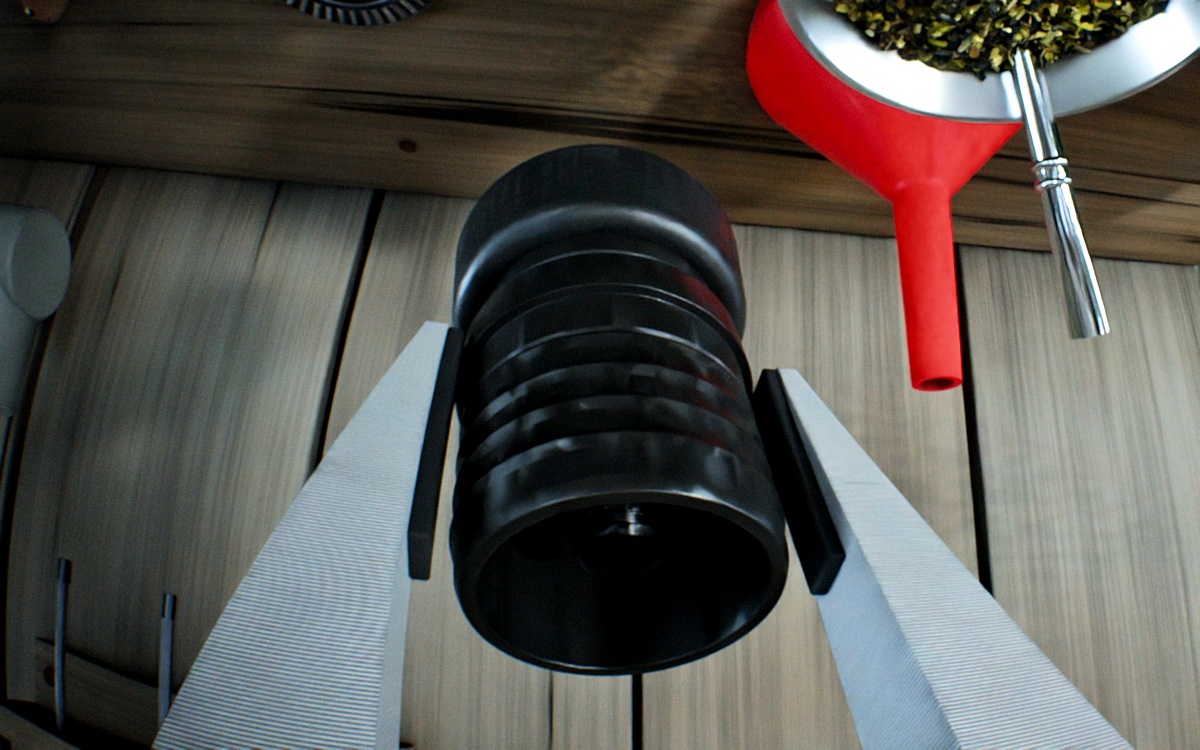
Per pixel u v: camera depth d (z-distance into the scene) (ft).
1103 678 1.097
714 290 0.341
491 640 0.215
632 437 0.213
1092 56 0.465
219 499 0.859
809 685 0.993
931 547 0.245
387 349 1.053
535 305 0.263
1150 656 1.133
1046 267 1.464
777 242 1.335
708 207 0.356
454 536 0.210
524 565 0.255
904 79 0.461
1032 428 1.289
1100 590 1.172
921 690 0.189
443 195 1.201
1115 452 1.307
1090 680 1.091
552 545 0.276
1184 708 1.098
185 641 0.739
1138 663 1.122
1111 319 1.446
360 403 1.001
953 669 0.195
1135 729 1.064
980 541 1.199
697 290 0.297
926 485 1.191
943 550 0.245
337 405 0.988
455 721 0.832
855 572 0.234
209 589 0.792
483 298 0.305
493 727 0.844
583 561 0.232
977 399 1.290
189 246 1.012
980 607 0.223
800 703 0.977
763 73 0.891
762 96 0.937
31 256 0.692
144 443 0.846
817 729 0.963
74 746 0.467
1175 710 1.093
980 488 1.226
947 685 0.188
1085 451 1.293
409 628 0.874
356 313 1.062
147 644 0.708
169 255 0.992
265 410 0.945
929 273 0.765
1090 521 1.230
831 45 0.423
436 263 1.142
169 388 0.900
